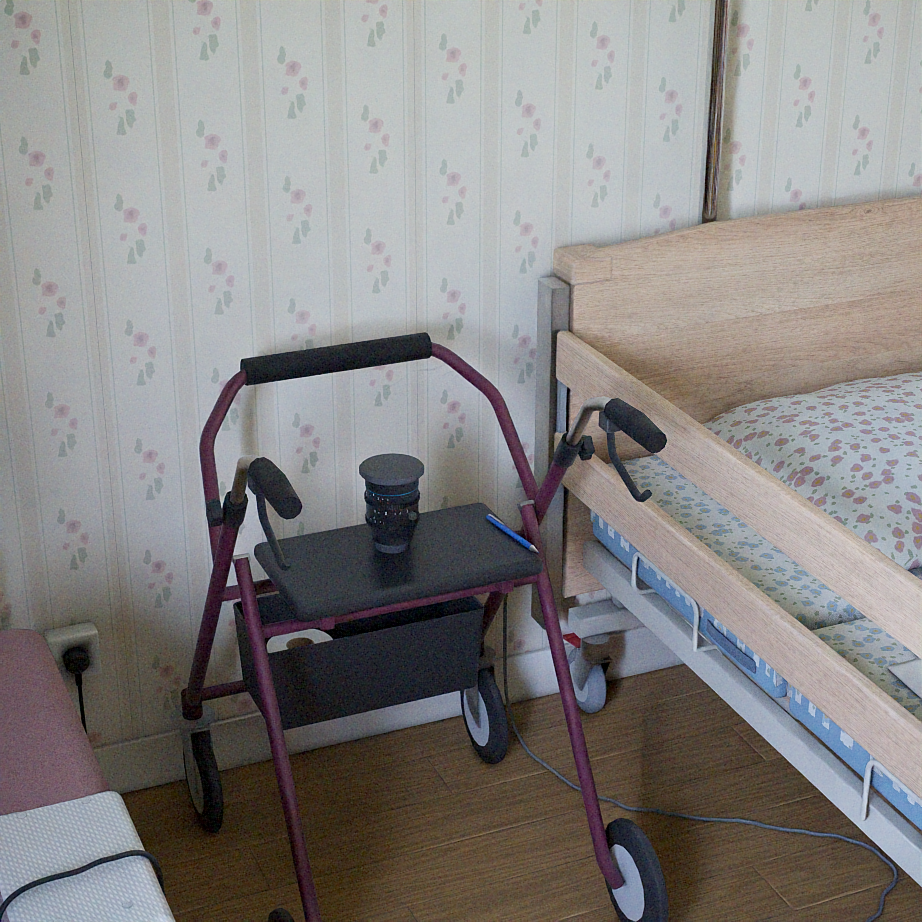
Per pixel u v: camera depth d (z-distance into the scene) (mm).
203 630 2680
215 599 2597
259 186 2726
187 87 2622
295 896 2782
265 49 2647
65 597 2861
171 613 2951
